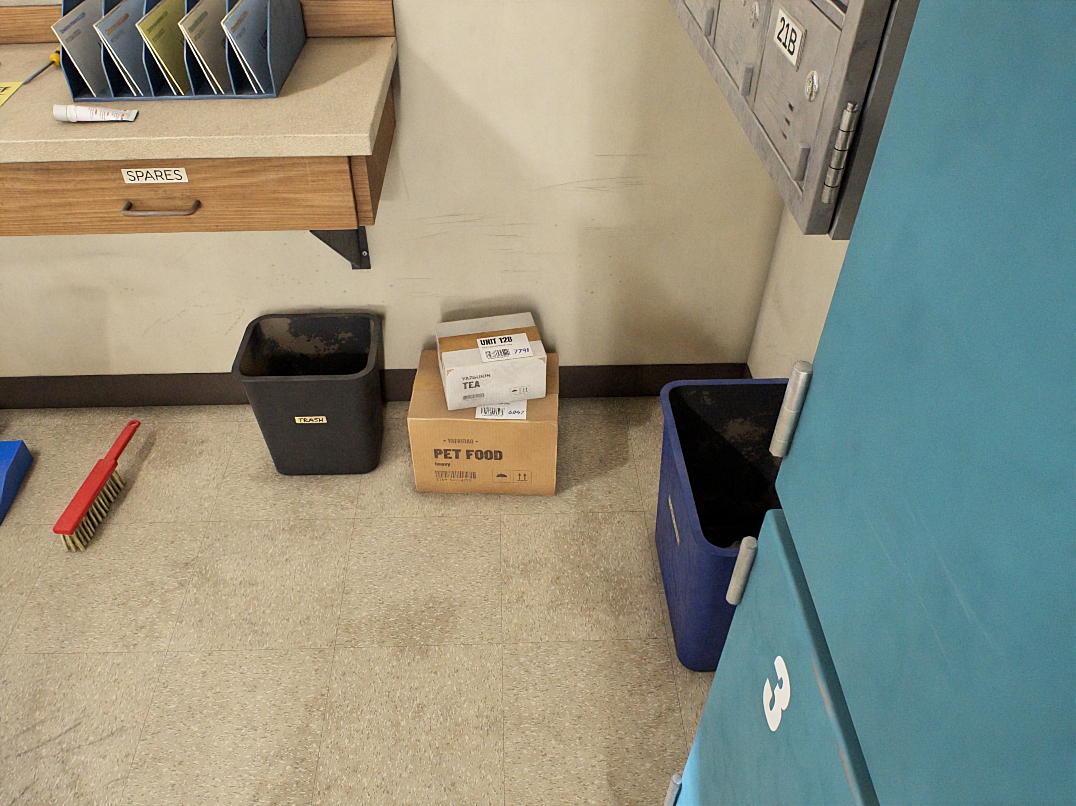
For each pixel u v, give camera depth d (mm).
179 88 1168
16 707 1368
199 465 1802
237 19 1157
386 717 1369
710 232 1695
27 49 1344
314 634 1487
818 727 328
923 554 243
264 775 1291
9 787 1266
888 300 264
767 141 698
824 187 588
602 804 1265
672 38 1427
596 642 1482
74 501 1625
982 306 211
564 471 1801
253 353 1682
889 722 265
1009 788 199
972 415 216
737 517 1668
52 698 1382
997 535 205
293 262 1701
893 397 262
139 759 1306
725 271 1761
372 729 1352
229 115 1133
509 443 1642
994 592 206
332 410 1641
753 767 418
